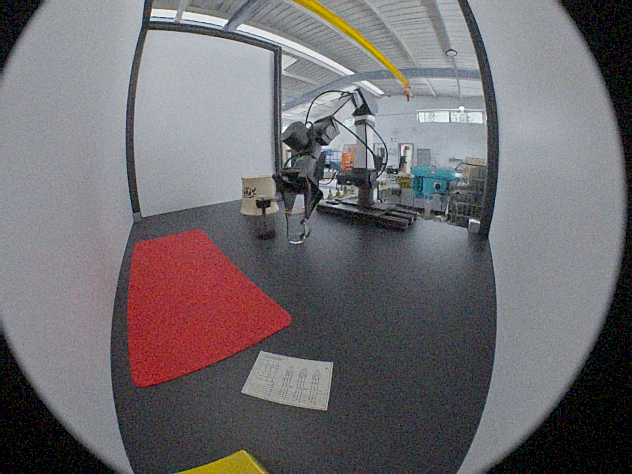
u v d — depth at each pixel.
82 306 0.106
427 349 0.163
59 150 0.105
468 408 0.065
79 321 0.087
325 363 0.171
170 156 0.809
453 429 0.052
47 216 0.079
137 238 0.502
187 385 0.123
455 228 0.539
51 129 0.080
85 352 0.070
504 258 0.223
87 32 0.087
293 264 0.406
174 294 0.276
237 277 0.350
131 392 0.084
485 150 6.842
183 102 0.796
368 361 0.168
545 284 0.068
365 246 0.477
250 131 1.092
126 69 0.441
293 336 0.216
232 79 0.945
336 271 0.373
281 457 0.063
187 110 0.820
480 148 7.038
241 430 0.087
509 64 0.156
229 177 1.051
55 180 0.099
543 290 0.068
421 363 0.146
